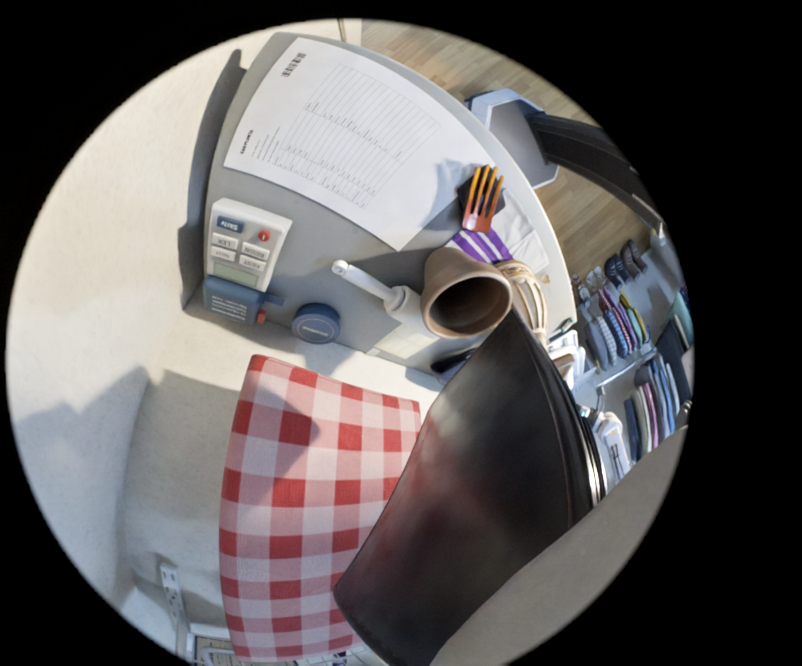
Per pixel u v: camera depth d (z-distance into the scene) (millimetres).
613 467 136
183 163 96
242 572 78
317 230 214
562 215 525
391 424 220
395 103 73
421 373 561
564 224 566
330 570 111
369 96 68
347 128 103
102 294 82
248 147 108
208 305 260
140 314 162
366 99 71
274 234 188
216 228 168
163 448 192
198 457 219
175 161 83
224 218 157
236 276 236
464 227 178
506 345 58
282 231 187
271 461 132
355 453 180
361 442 189
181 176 110
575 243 628
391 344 436
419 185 154
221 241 182
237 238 186
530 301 188
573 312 267
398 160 132
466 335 236
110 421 117
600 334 665
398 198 172
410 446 219
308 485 141
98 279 70
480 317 227
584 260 690
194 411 244
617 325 517
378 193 169
